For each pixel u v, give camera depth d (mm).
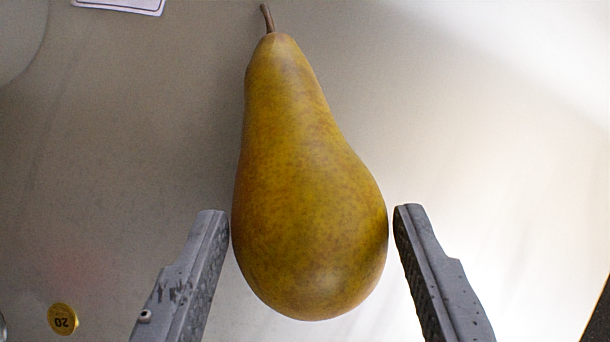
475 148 199
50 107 193
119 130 194
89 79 193
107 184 194
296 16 196
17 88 192
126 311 195
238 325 197
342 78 197
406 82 197
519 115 199
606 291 1072
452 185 198
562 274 200
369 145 197
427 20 197
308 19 196
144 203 195
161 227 195
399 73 197
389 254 198
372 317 198
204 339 196
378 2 197
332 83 197
